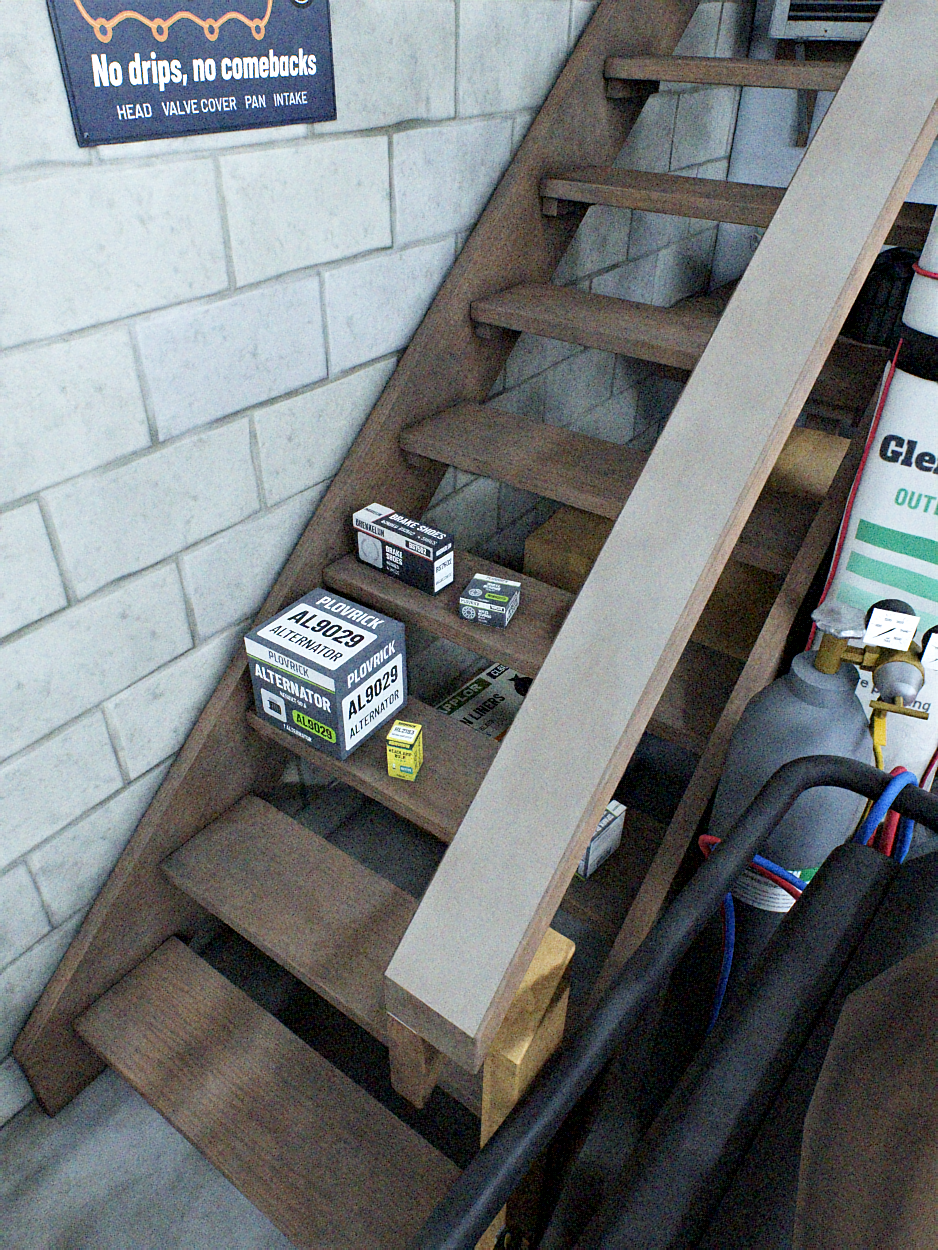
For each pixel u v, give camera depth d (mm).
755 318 724
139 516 1441
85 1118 1709
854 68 772
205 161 1313
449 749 1655
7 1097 1670
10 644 1332
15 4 1043
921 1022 61
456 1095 1362
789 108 2666
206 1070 1576
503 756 672
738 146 2796
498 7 1710
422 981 635
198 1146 1476
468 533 2317
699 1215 568
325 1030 1859
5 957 1542
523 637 1595
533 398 2347
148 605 1521
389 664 1646
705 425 706
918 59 751
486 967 622
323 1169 1447
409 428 1839
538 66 1872
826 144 757
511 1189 573
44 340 1213
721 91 2610
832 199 735
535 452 1751
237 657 1710
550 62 1900
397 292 1760
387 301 1745
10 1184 1614
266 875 1668
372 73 1512
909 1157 55
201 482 1521
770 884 1194
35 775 1455
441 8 1590
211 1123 1503
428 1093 722
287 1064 1587
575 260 2273
